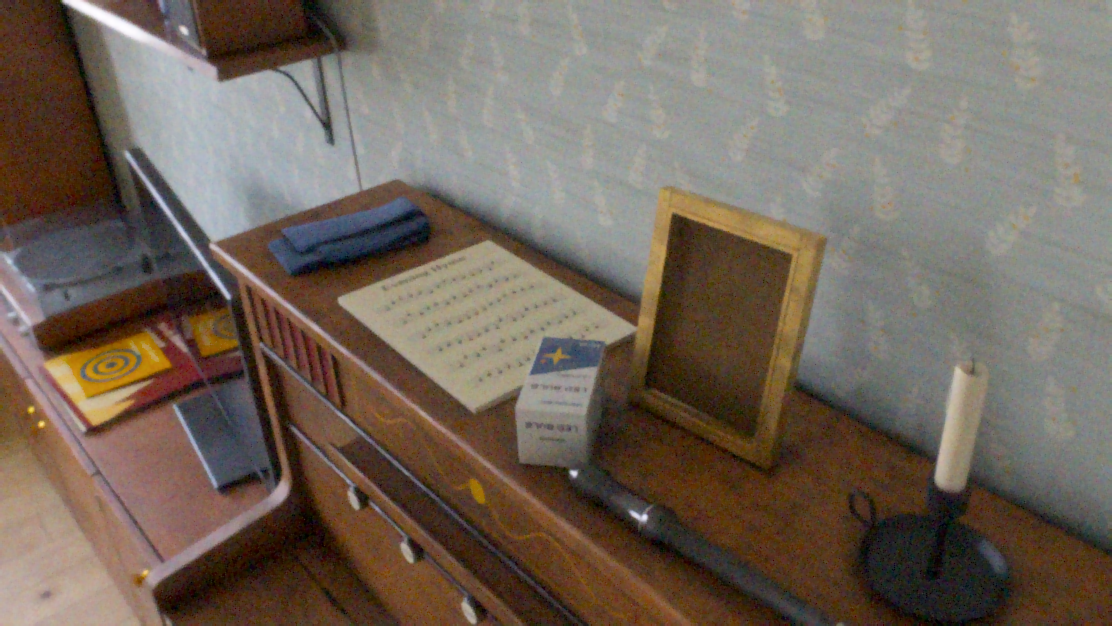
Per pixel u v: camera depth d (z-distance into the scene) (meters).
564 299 1.130
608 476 0.844
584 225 1.185
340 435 1.293
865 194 0.858
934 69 0.765
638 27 0.995
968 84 0.748
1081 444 0.785
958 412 0.681
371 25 1.398
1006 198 0.758
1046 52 0.695
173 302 2.106
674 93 0.990
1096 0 0.657
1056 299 0.757
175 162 2.324
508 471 0.895
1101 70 0.671
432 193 1.439
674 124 1.006
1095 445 0.776
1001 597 0.735
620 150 1.085
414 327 1.093
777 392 0.851
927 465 0.877
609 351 1.051
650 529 0.793
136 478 1.913
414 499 1.098
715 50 0.928
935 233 0.818
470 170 1.337
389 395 1.023
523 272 1.187
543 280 1.168
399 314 1.117
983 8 0.718
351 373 1.152
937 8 0.745
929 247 0.827
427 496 1.096
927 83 0.774
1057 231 0.737
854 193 0.866
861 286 0.898
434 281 1.178
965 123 0.762
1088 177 0.704
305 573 1.478
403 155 1.464
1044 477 0.823
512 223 1.305
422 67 1.335
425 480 1.099
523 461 0.900
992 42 0.722
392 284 1.176
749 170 0.951
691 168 1.010
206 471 1.922
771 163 0.926
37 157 2.633
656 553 0.802
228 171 2.068
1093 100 0.682
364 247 1.246
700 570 0.784
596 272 1.201
